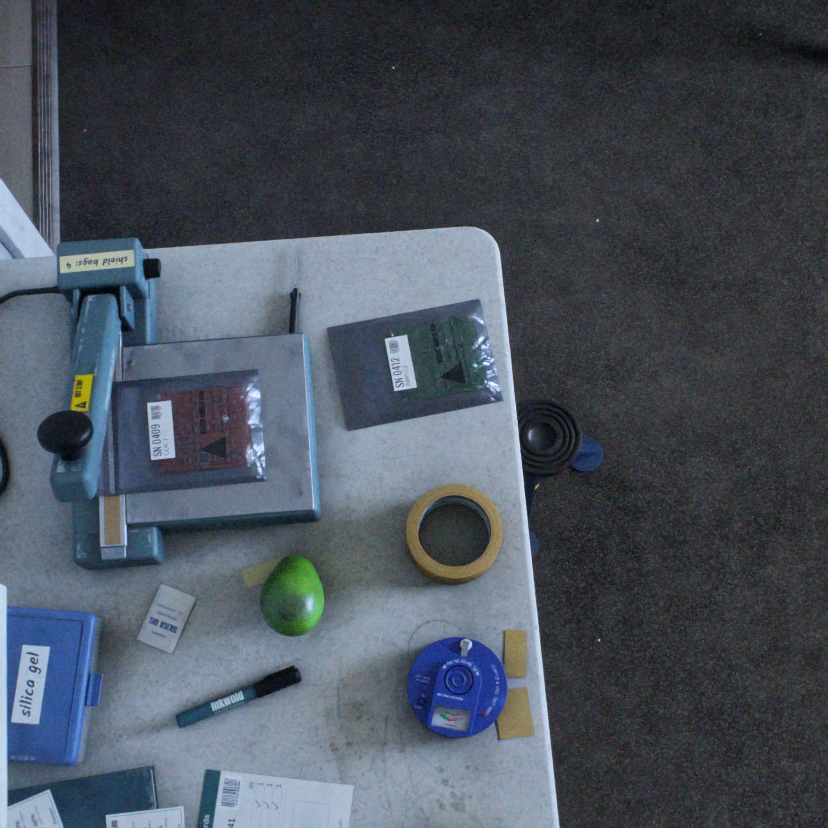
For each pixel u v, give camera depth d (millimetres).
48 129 2309
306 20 2374
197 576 1379
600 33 2374
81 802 1301
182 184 2291
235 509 1335
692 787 2047
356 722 1344
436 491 1356
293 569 1323
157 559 1345
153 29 2366
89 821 1296
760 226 2284
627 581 2126
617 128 2328
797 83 2354
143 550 1330
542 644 2099
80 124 2317
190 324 1449
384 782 1329
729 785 2048
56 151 2302
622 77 2353
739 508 2158
